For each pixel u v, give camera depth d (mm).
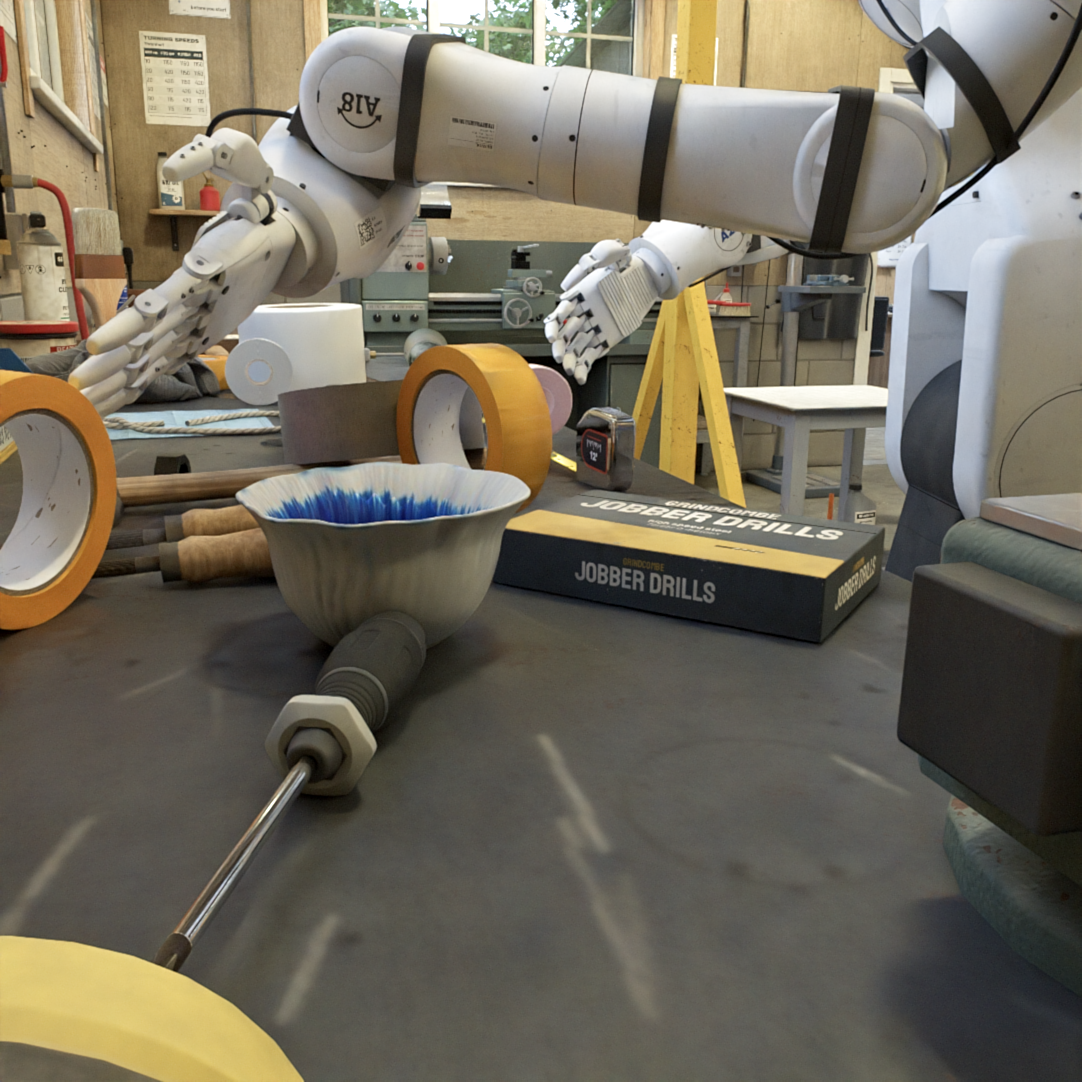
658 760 340
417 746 348
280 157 637
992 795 217
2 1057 100
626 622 473
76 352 1228
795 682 406
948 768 230
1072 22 555
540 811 307
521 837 292
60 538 486
